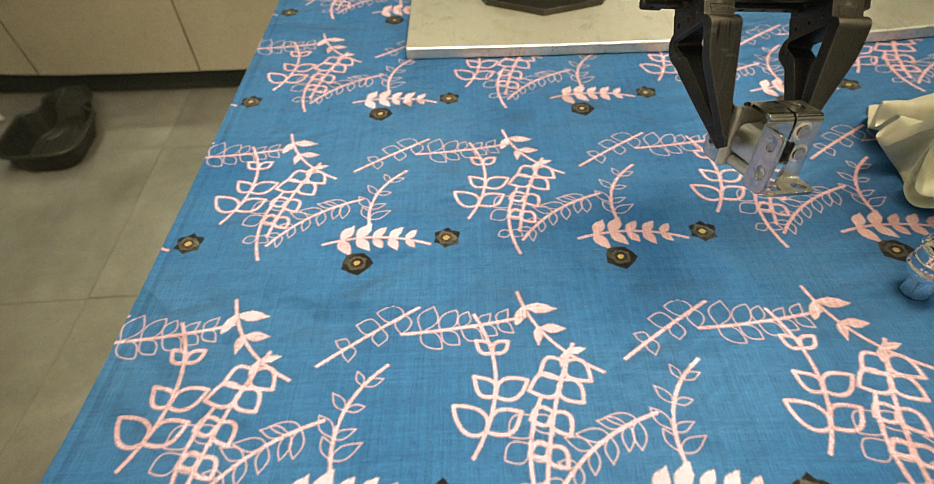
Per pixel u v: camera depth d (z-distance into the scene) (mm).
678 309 456
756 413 396
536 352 431
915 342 433
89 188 1732
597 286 474
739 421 392
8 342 1364
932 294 463
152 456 384
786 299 461
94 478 376
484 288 474
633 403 402
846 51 357
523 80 694
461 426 392
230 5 1836
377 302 467
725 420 392
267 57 741
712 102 364
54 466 382
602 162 584
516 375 418
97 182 1750
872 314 450
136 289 1462
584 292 469
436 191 559
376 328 449
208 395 413
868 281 472
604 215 531
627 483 365
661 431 388
